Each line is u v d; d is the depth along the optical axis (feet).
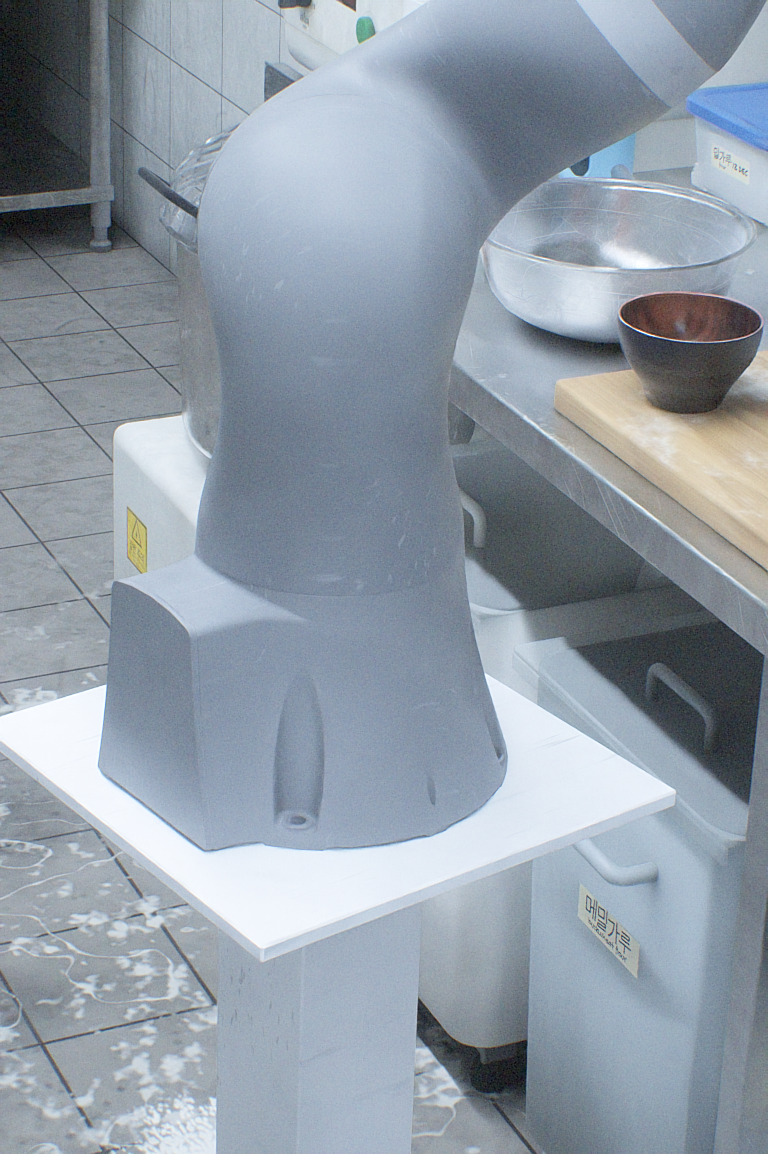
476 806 5.876
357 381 5.325
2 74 19.613
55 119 18.680
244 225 5.300
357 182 5.265
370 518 5.532
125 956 10.295
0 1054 9.715
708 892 7.560
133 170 17.415
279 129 5.372
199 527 5.778
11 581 13.104
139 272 17.047
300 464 5.446
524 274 8.115
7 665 12.339
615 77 5.237
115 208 17.836
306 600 5.620
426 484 5.563
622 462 7.483
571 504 9.992
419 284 5.293
